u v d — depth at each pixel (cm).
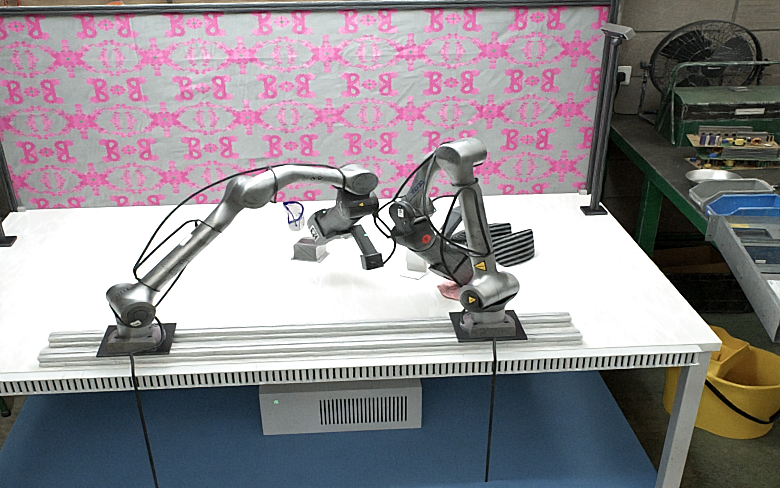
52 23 232.0
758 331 334.1
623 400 292.5
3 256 230.5
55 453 235.9
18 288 213.4
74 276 219.4
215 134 252.2
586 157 264.8
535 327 194.1
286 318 199.0
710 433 275.6
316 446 238.1
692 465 261.3
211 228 177.6
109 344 178.7
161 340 181.2
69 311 202.5
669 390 281.1
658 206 292.6
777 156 278.4
